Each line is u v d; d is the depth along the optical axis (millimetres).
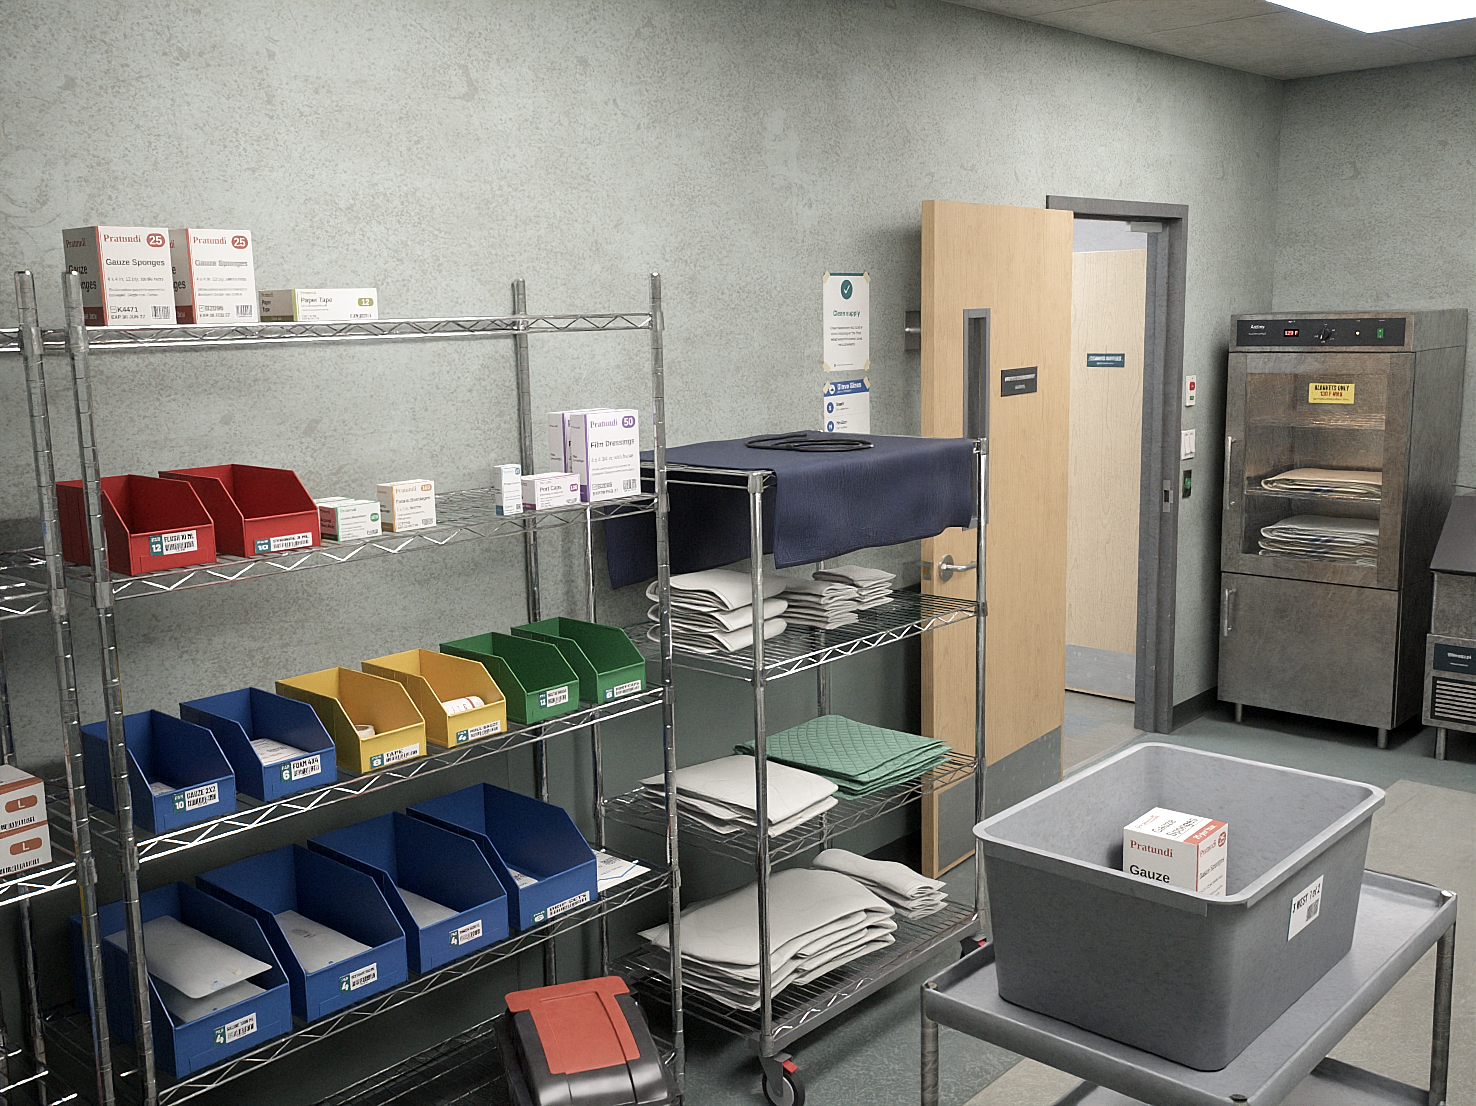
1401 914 2235
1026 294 4697
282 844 2976
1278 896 1838
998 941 1966
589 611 3424
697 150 3667
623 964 3630
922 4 4303
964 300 4372
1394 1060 3454
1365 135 6049
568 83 3337
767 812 3142
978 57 4545
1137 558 6356
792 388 4035
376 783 3132
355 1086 3171
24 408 2517
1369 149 6046
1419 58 5785
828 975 3935
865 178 4184
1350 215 6132
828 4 3988
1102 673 6552
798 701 4192
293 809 2987
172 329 2340
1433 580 5512
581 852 3059
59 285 2541
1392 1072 3402
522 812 3180
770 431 3983
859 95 4127
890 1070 3447
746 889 3753
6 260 2473
